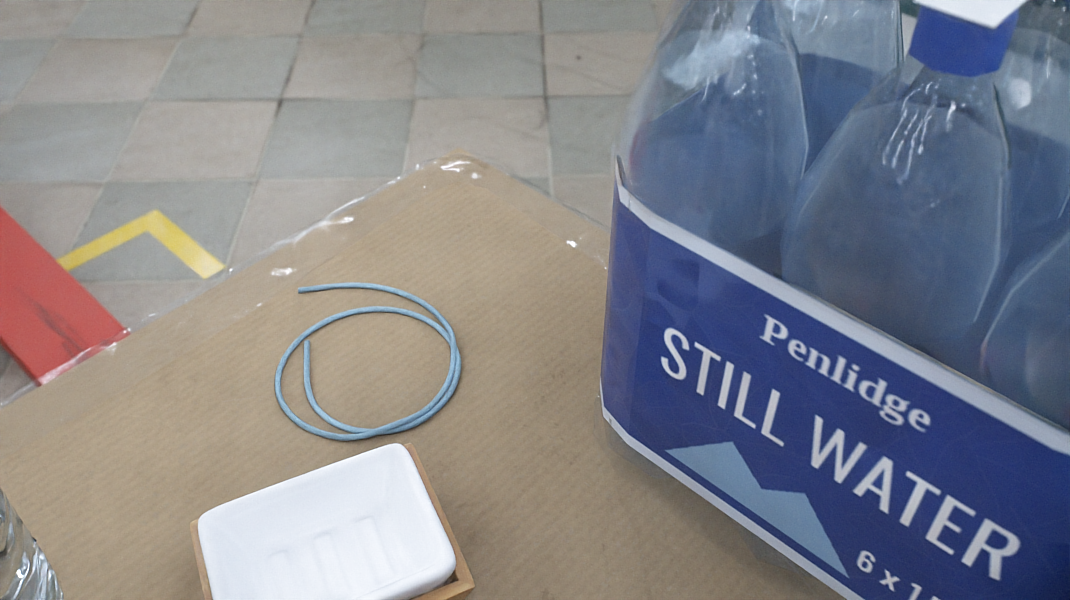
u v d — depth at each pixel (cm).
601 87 237.7
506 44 254.0
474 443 57.2
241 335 63.9
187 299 180.0
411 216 73.5
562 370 61.6
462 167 78.3
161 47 252.5
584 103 232.0
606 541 52.2
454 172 77.8
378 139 220.3
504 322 64.8
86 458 56.3
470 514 53.4
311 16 265.8
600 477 55.3
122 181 208.3
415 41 255.2
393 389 60.3
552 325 64.6
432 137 220.9
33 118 226.7
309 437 57.5
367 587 47.6
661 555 51.5
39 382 154.2
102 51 250.8
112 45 253.3
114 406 59.3
